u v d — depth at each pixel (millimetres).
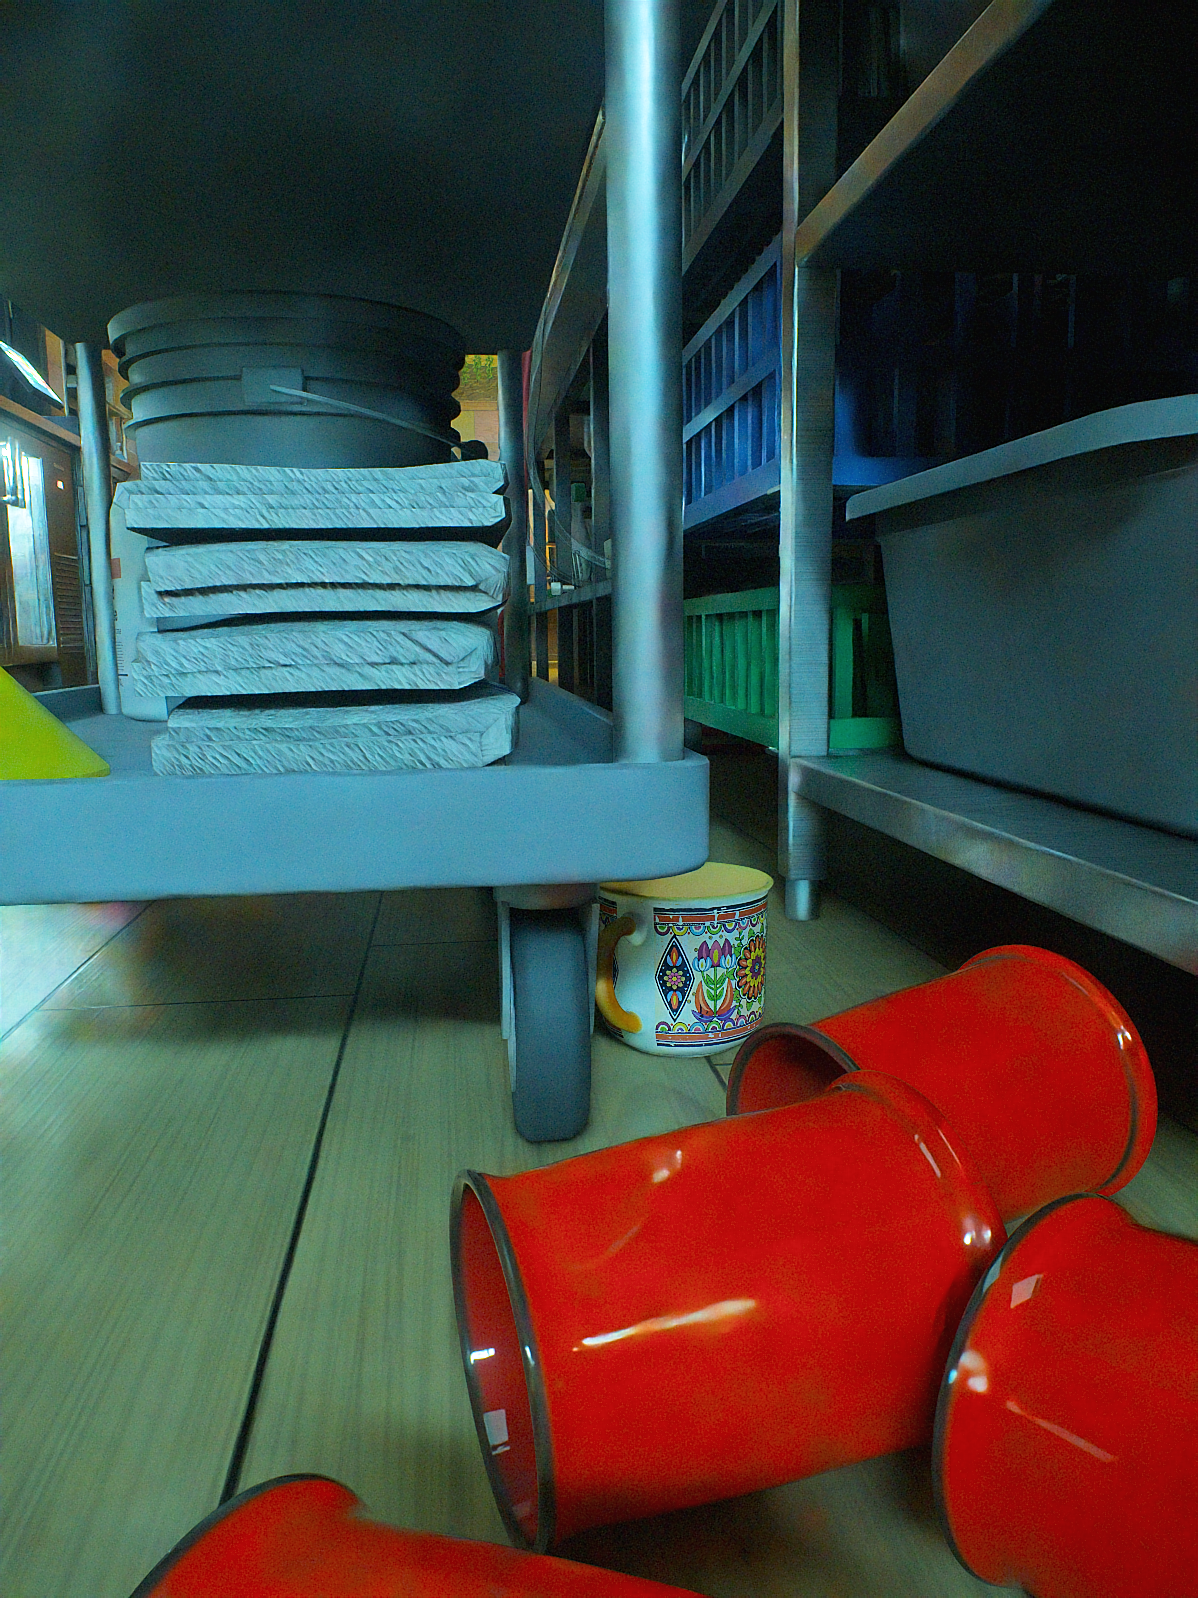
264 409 721
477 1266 313
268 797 382
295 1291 384
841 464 867
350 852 388
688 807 405
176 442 745
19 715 606
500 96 616
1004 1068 375
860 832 1235
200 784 379
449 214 788
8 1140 503
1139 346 884
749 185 942
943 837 580
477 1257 312
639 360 388
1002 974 415
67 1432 317
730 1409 251
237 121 641
